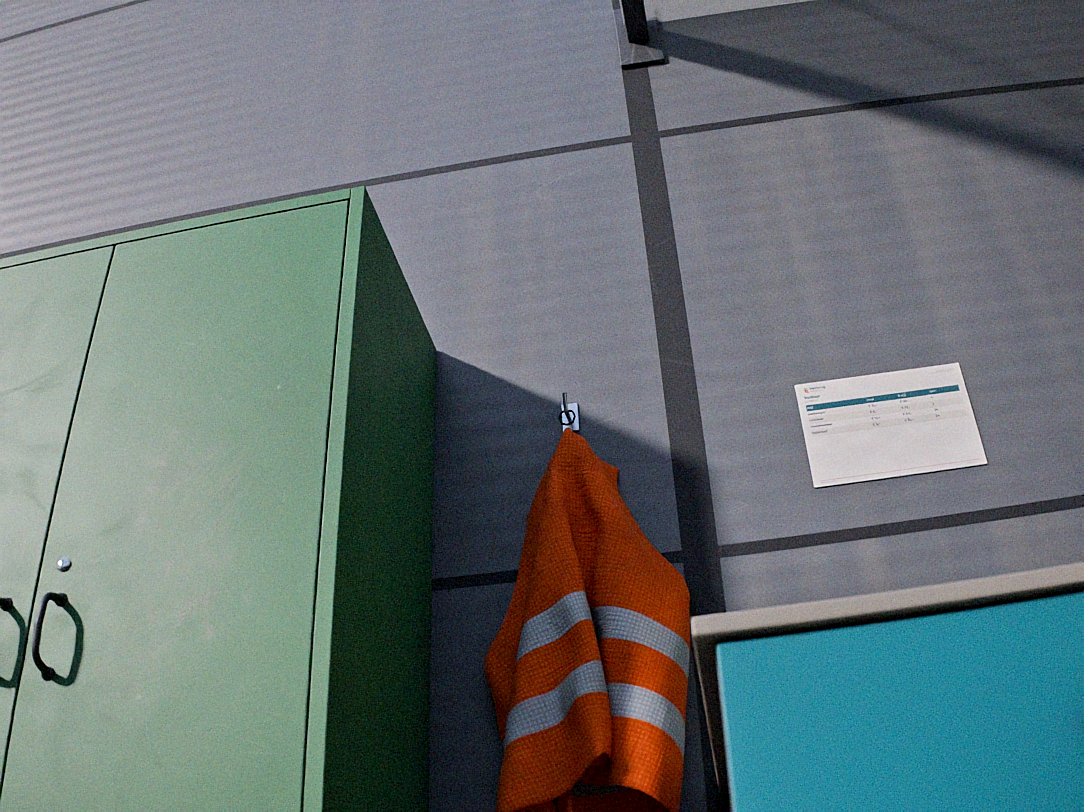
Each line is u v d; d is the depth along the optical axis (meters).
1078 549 1.672
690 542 1.832
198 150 2.683
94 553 1.509
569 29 2.642
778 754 1.006
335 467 1.504
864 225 2.124
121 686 1.383
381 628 1.571
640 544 1.768
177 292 1.760
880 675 1.026
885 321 1.991
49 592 1.449
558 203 2.321
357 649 1.454
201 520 1.502
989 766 0.953
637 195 2.288
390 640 1.605
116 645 1.419
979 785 0.946
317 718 1.306
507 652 1.727
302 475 1.508
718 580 1.784
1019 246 2.020
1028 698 0.979
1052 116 2.184
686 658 1.652
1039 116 2.191
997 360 1.895
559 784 1.530
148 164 2.698
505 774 1.538
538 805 1.551
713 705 1.252
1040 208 2.059
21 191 2.764
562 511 1.791
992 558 1.699
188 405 1.621
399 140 2.538
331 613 1.382
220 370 1.646
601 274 2.190
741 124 2.343
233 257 1.776
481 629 1.824
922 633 1.039
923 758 0.972
